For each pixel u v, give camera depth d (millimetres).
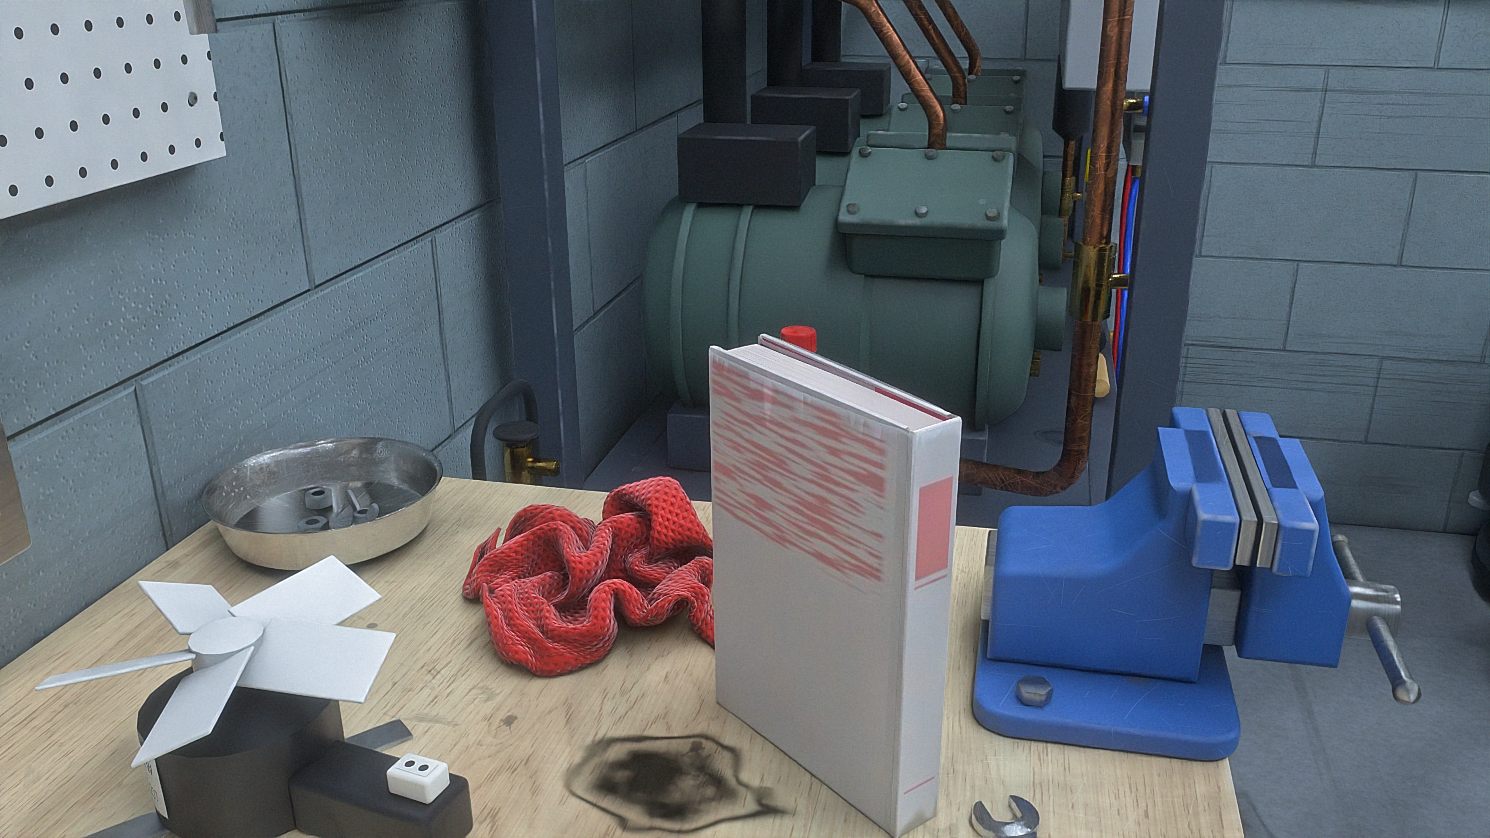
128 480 763
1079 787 573
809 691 566
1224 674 634
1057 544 644
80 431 720
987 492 1471
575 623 703
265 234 882
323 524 784
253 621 551
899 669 511
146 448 777
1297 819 1877
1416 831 1848
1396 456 2727
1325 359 2685
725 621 610
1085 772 583
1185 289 1091
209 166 815
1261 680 2227
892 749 527
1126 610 618
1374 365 2666
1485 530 2542
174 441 802
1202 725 594
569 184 1457
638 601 674
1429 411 2675
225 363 849
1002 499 1453
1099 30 1389
